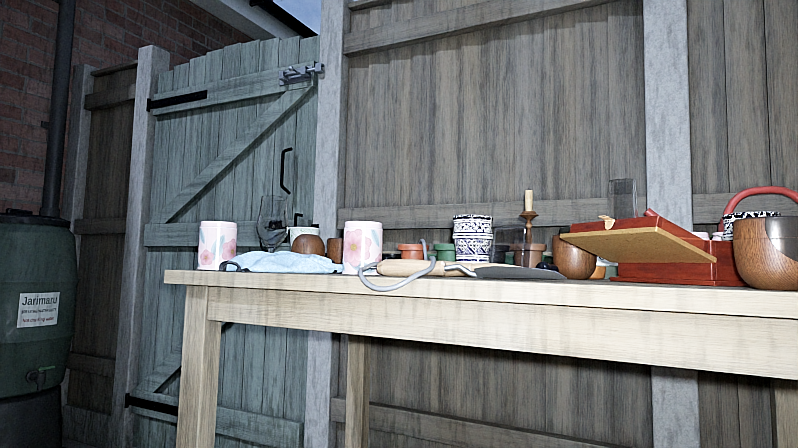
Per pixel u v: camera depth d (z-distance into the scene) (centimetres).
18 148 227.7
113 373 215.1
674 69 123.1
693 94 125.2
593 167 135.0
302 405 170.0
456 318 71.6
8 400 185.1
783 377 53.8
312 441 162.7
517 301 64.4
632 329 60.9
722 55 123.8
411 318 74.9
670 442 116.3
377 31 167.2
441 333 72.5
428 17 158.5
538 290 63.3
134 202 217.5
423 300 74.3
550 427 133.7
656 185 122.6
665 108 123.2
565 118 139.9
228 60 203.0
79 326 236.6
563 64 141.5
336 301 81.5
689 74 126.0
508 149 146.8
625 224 69.4
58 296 197.1
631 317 61.1
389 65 169.3
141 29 284.4
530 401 137.0
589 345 63.0
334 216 167.1
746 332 55.6
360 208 163.9
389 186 163.9
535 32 146.2
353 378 148.6
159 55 225.3
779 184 115.4
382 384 158.3
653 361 59.6
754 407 113.9
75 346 236.3
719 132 122.4
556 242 91.7
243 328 185.8
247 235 186.0
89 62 257.3
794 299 51.3
